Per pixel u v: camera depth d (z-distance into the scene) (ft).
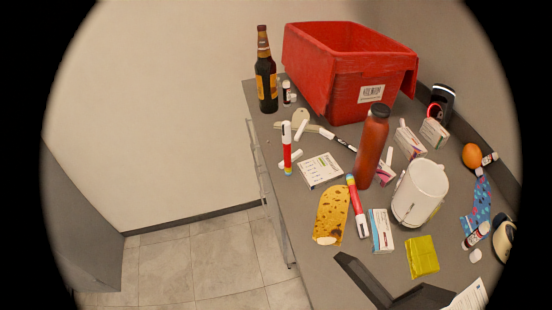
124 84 2.332
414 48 2.248
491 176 1.503
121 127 2.731
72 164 2.706
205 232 4.643
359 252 1.262
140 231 4.503
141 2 1.712
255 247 4.376
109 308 3.207
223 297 3.671
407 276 1.106
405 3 2.034
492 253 1.034
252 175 4.330
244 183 4.424
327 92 1.650
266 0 2.221
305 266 1.236
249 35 2.503
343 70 1.540
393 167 1.706
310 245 1.326
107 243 3.673
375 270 1.169
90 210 3.349
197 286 3.806
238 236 4.560
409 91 1.943
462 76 1.656
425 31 1.940
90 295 3.304
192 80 2.692
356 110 1.980
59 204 2.384
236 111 3.255
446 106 1.808
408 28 2.199
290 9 2.378
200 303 3.570
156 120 2.898
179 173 3.737
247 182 4.429
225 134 3.484
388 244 1.214
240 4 2.176
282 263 4.117
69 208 2.661
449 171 1.625
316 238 1.329
